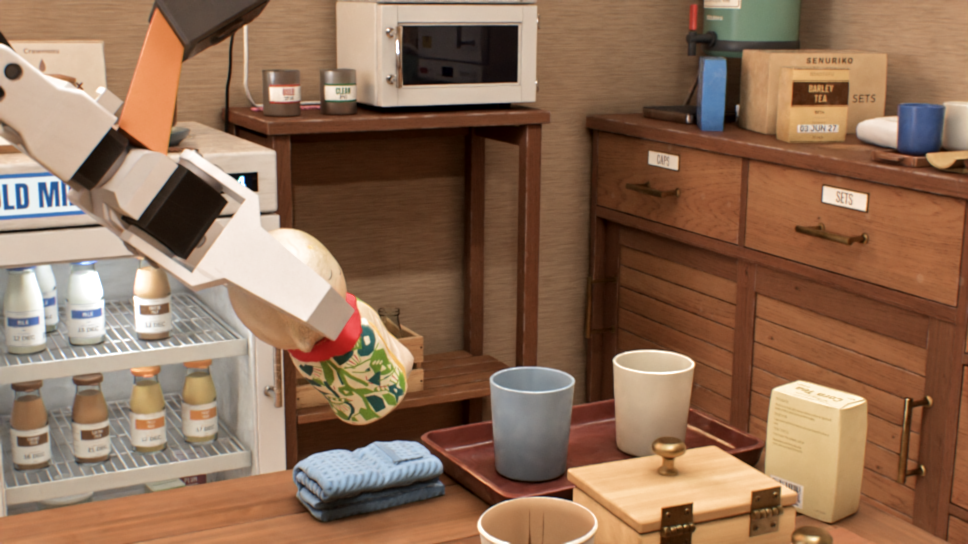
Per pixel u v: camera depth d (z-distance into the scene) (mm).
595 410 1067
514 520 721
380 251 2530
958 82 2334
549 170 2672
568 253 2735
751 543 777
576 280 2759
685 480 803
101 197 490
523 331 2395
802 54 2301
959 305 1818
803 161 2071
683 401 981
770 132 2321
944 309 1844
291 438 2216
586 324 2678
